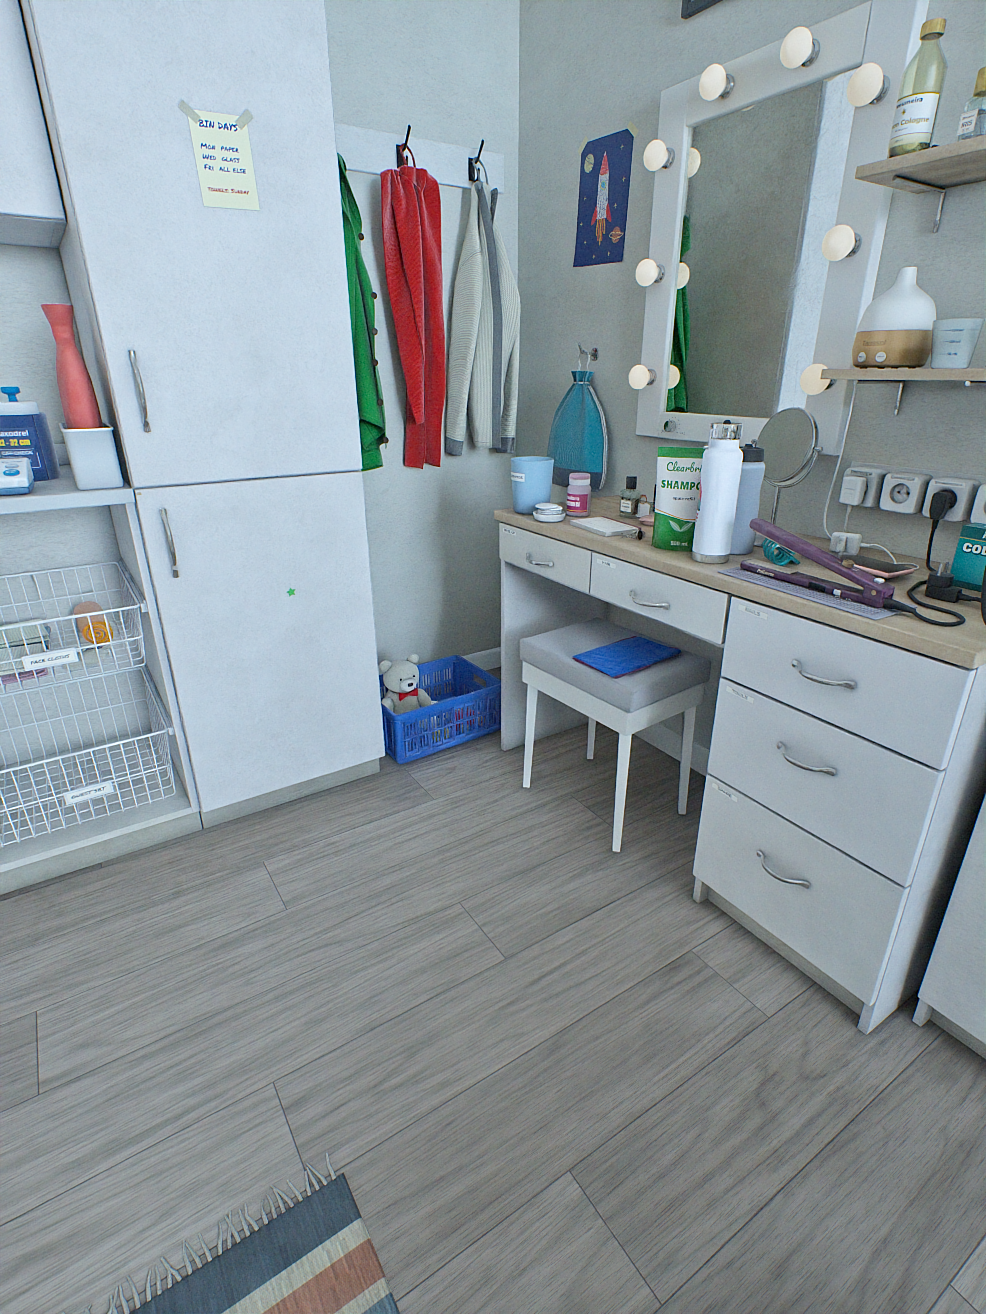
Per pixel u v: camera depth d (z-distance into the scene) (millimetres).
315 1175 1020
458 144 2018
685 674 1609
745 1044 1217
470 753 2140
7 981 1344
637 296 1853
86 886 1591
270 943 1432
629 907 1527
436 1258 924
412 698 2224
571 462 2074
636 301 1859
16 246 1556
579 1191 999
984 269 1192
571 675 1643
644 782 1988
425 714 2060
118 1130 1080
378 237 1982
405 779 2004
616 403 2006
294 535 1607
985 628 1006
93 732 1995
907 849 1068
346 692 1825
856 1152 1049
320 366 1513
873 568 1236
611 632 1830
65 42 1125
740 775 1324
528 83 2022
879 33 1215
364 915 1505
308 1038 1229
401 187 1886
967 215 1195
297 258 1418
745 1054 1199
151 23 1175
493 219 2026
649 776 2017
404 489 2290
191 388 1390
